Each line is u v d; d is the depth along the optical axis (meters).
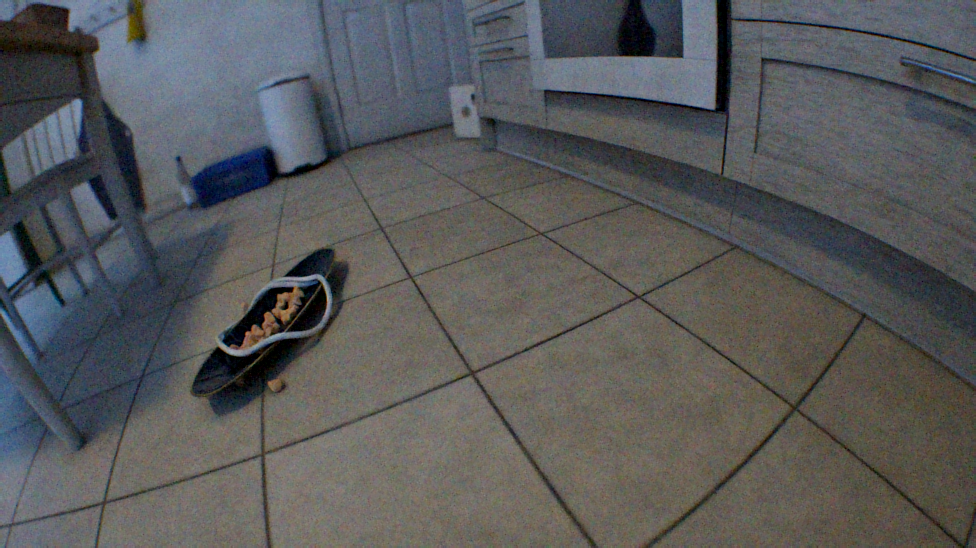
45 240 1.291
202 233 1.225
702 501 0.308
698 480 0.327
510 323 0.584
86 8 0.939
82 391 0.497
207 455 0.397
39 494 0.275
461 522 0.328
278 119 1.605
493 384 0.482
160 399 0.486
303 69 1.777
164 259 1.063
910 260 0.378
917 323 0.381
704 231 0.773
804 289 0.555
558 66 0.878
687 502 0.310
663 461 0.355
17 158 1.005
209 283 0.837
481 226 0.905
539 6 0.840
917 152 0.296
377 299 0.683
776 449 0.332
